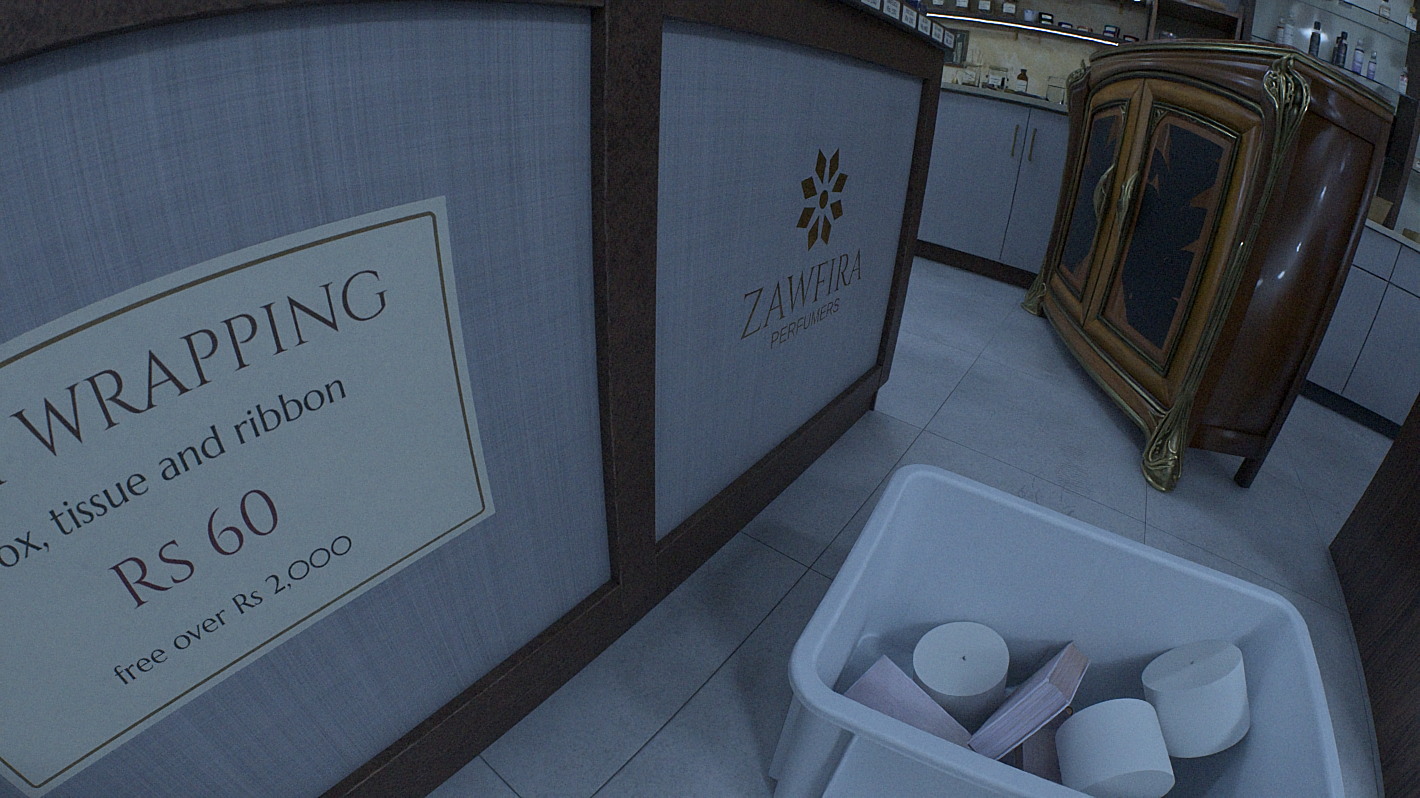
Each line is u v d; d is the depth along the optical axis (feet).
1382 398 4.982
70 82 0.519
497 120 1.277
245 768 1.222
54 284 0.623
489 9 1.118
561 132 1.444
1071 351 5.750
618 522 2.252
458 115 1.189
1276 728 1.366
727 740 2.357
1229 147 3.156
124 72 0.593
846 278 3.356
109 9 0.493
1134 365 4.583
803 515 3.679
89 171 0.612
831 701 1.428
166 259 0.794
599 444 2.089
